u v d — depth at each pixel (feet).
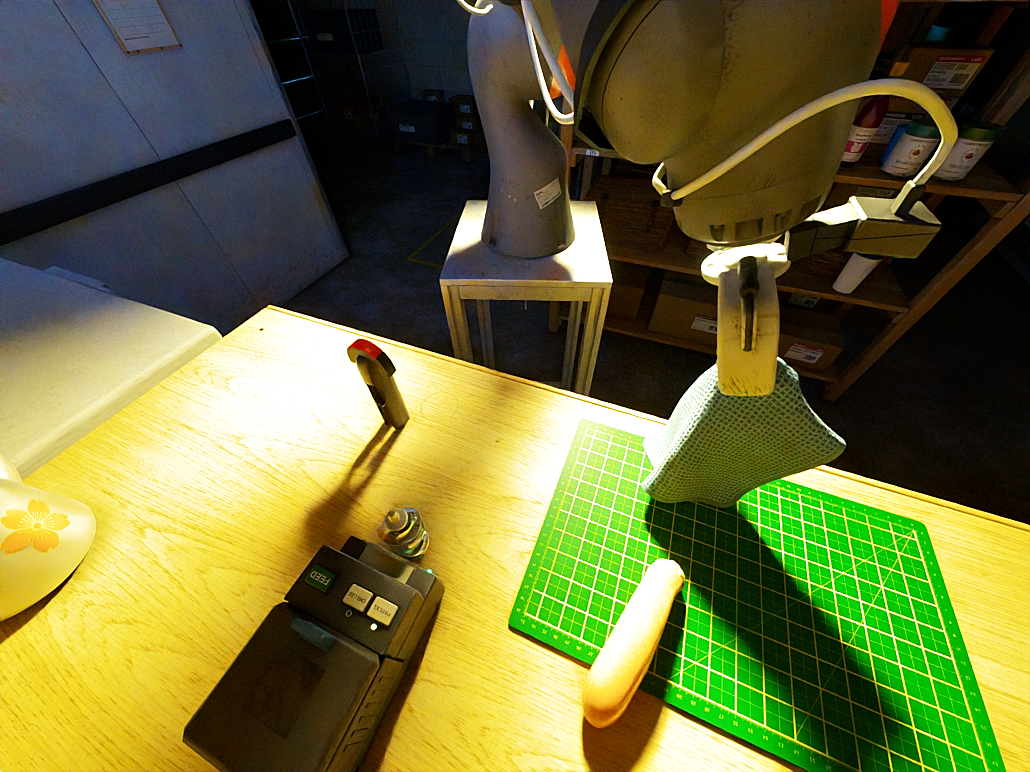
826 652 1.219
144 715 1.153
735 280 0.871
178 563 1.454
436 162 13.226
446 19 12.727
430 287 7.913
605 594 1.344
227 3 5.400
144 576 1.424
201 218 5.843
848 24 0.540
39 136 4.175
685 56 0.547
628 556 1.430
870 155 4.083
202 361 2.227
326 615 1.049
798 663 1.201
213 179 5.847
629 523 1.515
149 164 5.076
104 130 4.622
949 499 4.583
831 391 5.513
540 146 2.370
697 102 0.595
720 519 1.519
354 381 2.094
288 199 7.074
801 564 1.399
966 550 1.434
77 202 4.532
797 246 0.875
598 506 1.565
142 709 1.163
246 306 6.895
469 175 12.307
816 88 0.597
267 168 6.560
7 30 3.804
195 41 5.188
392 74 14.665
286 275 7.476
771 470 1.345
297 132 6.868
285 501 1.619
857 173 3.790
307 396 2.024
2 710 1.167
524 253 2.738
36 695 1.191
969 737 1.079
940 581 1.352
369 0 13.195
